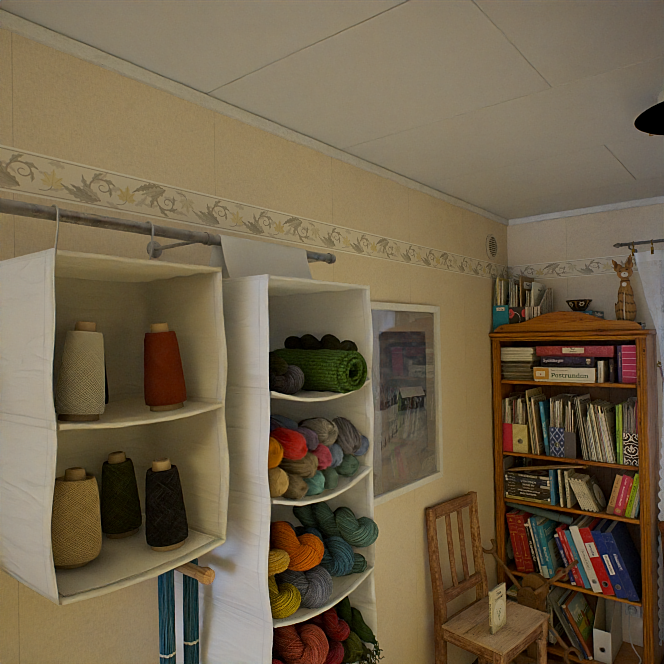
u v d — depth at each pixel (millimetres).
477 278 2928
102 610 1271
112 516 1122
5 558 954
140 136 1376
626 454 2627
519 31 1243
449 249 2681
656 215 2788
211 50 1299
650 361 2633
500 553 2989
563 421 2835
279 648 1253
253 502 1157
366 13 1163
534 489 2891
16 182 1146
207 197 1534
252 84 1476
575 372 2745
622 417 2648
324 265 1929
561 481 2818
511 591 2972
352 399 1457
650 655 2546
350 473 1367
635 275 2847
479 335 2931
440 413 2508
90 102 1276
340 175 2013
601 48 1324
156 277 1183
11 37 1145
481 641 2209
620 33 1259
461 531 2544
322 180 1931
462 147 2000
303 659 1230
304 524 1465
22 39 1162
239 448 1175
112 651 1288
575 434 2771
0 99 1126
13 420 932
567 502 2789
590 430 2720
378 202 2204
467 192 2628
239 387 1185
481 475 2911
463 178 2393
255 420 1150
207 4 1121
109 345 1245
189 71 1398
